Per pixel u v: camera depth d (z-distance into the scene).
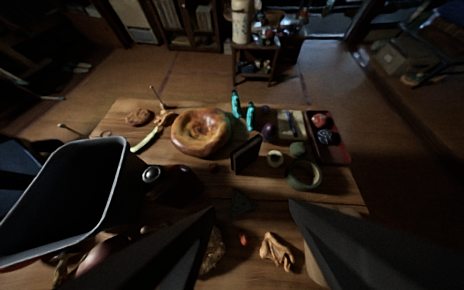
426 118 1.518
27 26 1.637
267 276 0.328
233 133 0.529
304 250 0.354
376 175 1.185
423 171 1.219
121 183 0.329
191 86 1.712
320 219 0.059
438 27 1.621
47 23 1.805
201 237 0.078
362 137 1.379
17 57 1.531
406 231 0.997
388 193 1.115
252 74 1.626
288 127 0.545
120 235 0.332
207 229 0.085
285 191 0.424
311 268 0.315
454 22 1.508
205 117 0.527
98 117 1.424
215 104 0.606
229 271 0.331
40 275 0.335
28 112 1.429
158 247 0.052
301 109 0.603
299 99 1.639
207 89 1.691
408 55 1.728
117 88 1.651
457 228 1.028
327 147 0.503
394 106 1.603
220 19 1.965
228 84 1.750
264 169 0.458
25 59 1.569
